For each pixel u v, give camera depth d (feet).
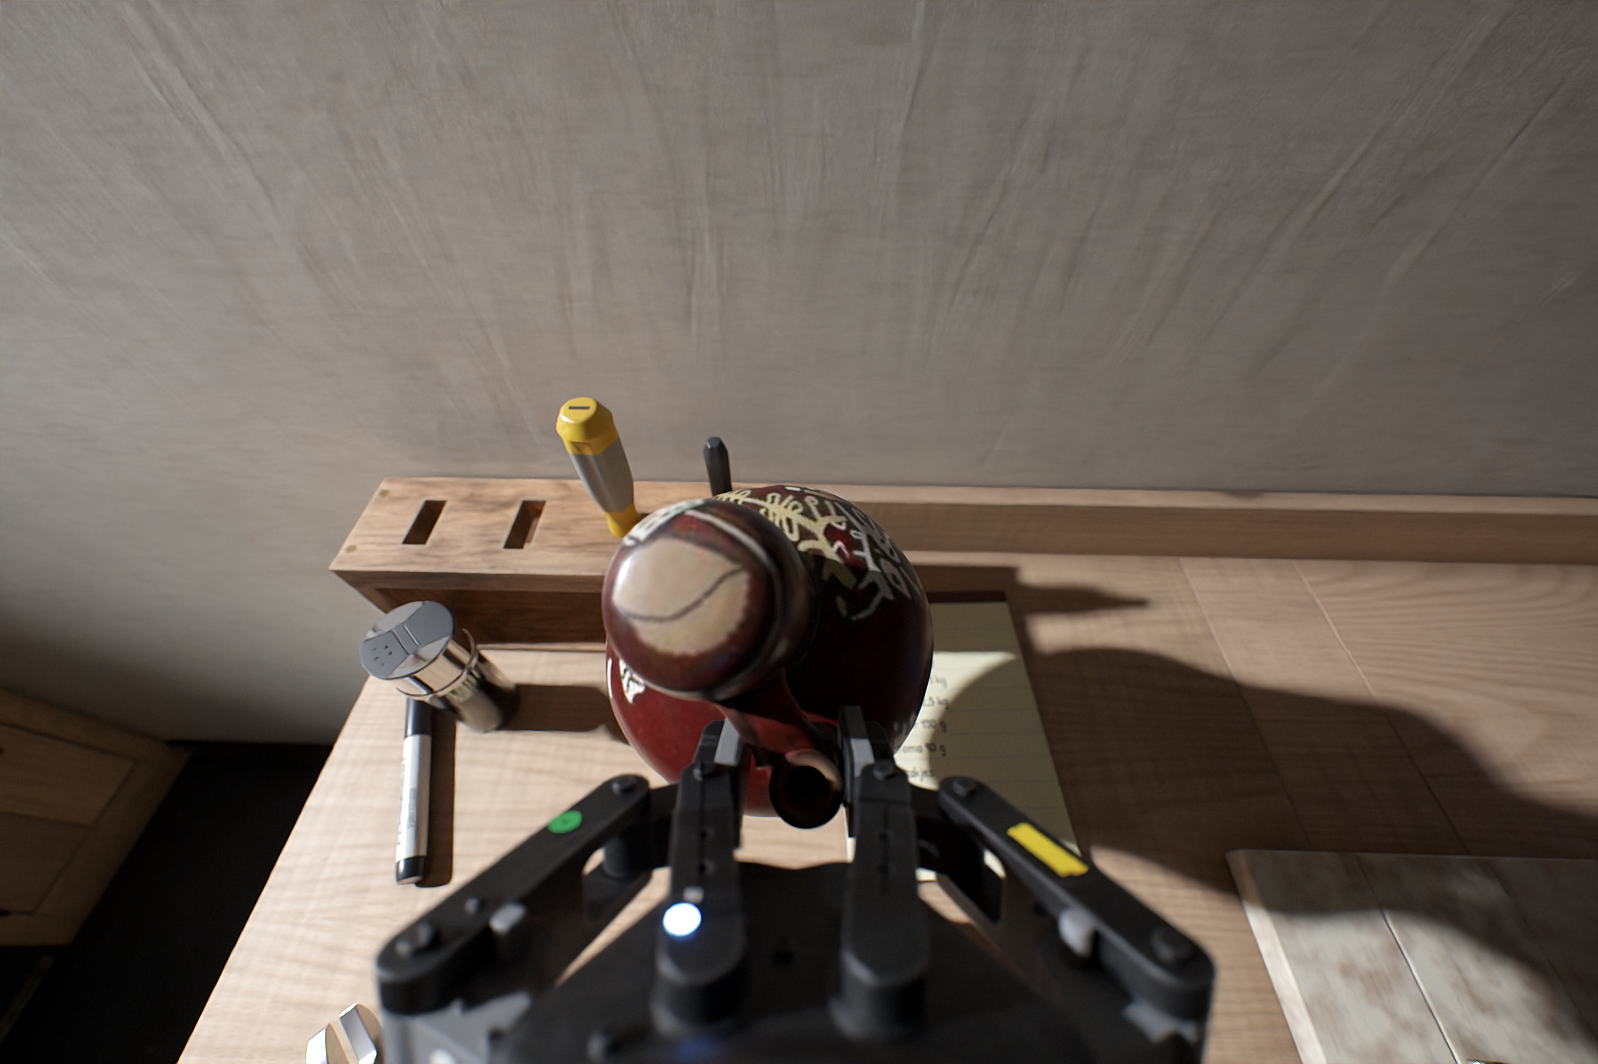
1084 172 0.893
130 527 1.769
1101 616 1.522
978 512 1.494
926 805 0.435
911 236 0.981
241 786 3.994
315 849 1.197
